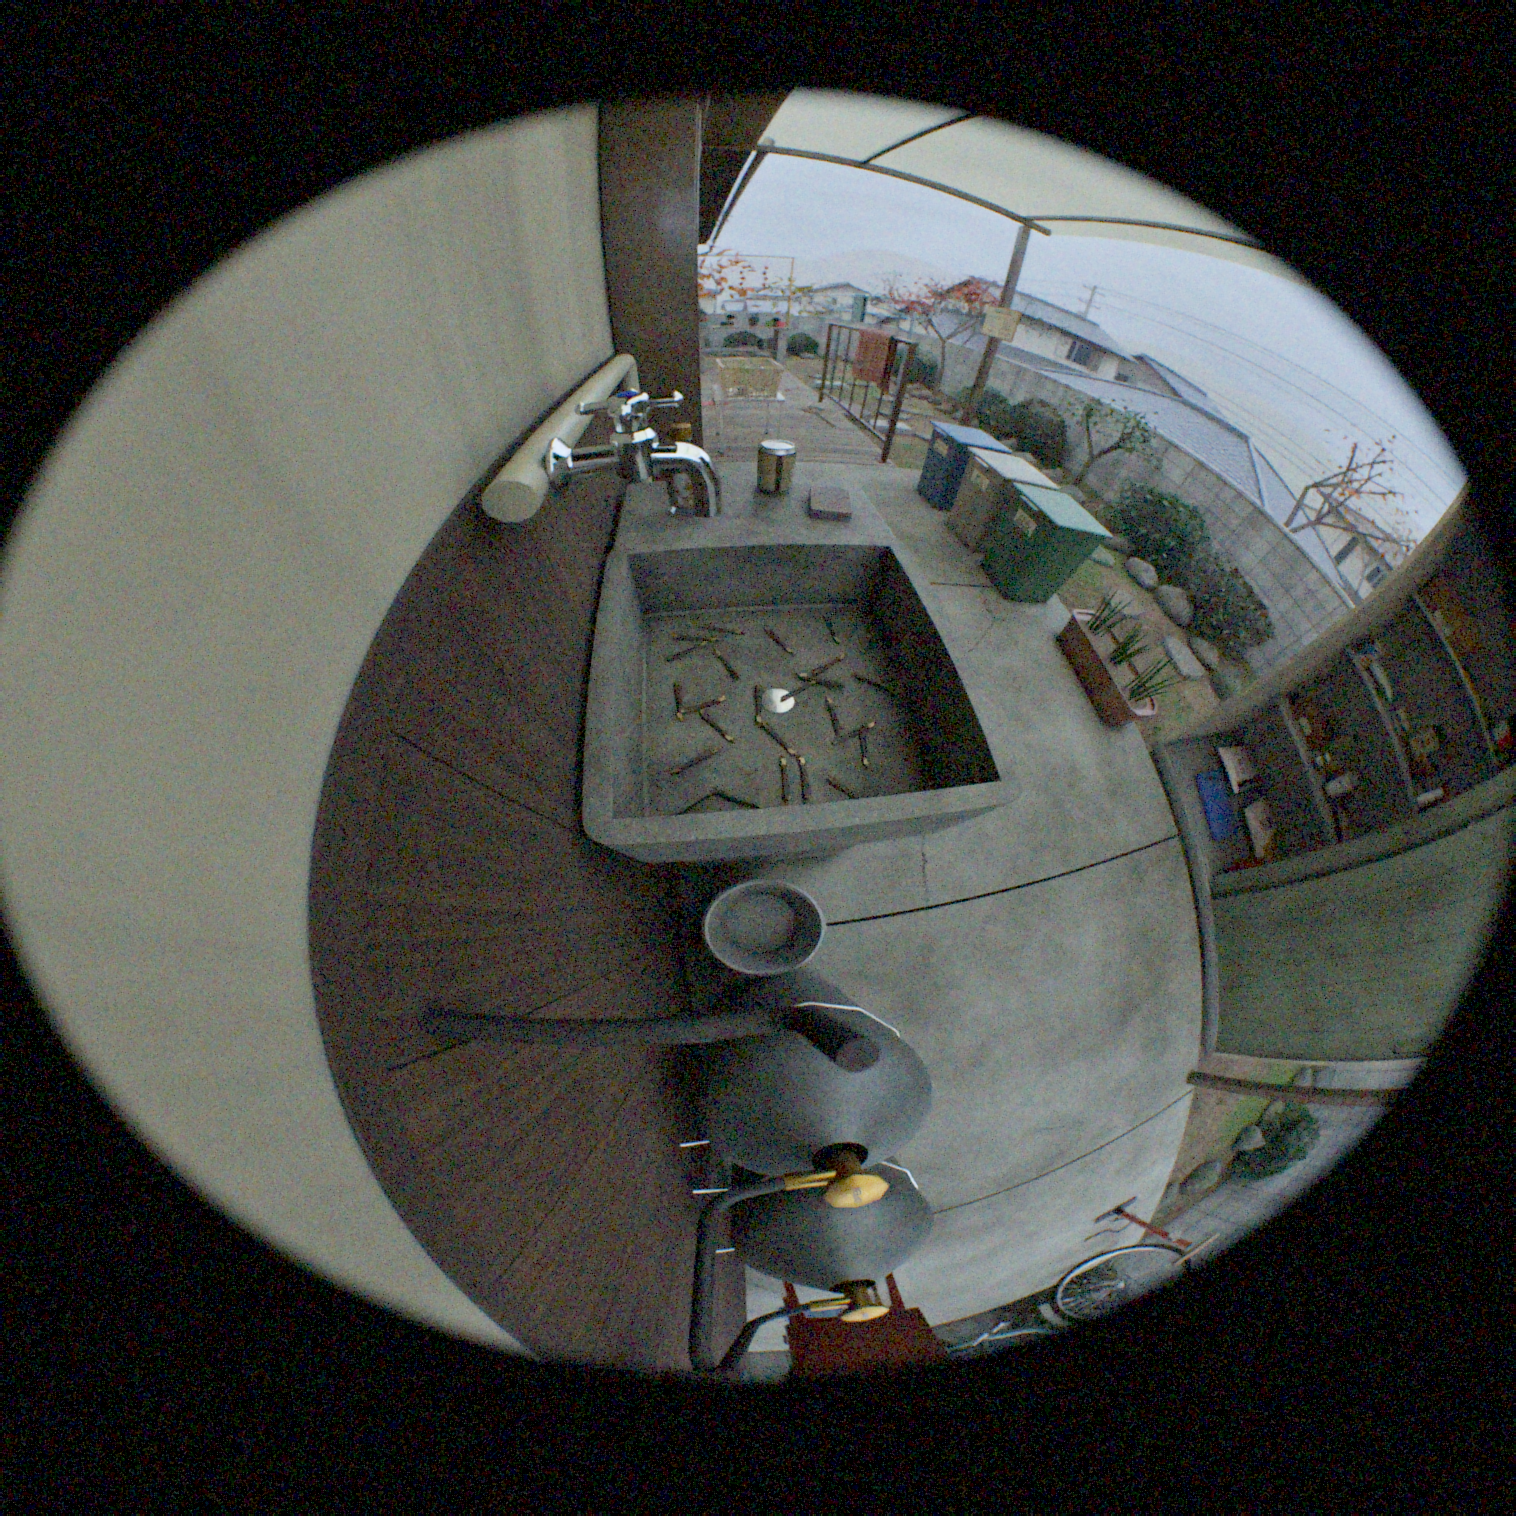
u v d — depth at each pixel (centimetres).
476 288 11.1
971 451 146.0
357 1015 9.0
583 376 41.3
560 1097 20.2
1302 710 79.9
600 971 38.4
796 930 100.4
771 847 50.5
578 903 37.6
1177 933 94.1
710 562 63.7
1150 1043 73.9
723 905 97.0
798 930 98.8
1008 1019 86.9
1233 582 178.6
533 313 20.7
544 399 30.6
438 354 12.5
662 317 48.9
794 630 73.4
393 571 15.9
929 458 184.7
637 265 34.3
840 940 100.8
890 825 44.3
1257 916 70.1
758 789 59.4
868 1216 23.0
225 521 5.6
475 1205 6.0
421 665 18.9
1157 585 245.4
